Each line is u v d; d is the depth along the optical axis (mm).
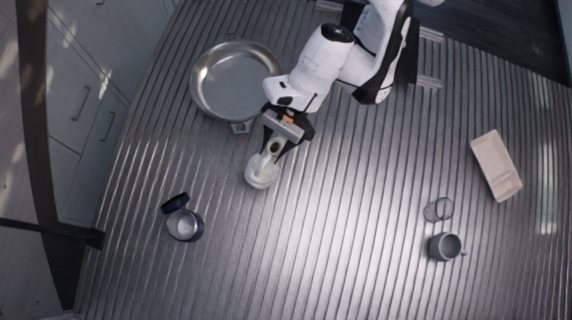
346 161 1065
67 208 1423
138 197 1007
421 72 1148
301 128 767
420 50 1174
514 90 1147
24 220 1111
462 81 1145
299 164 1046
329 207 1013
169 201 992
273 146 890
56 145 1267
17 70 936
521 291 940
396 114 1099
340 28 646
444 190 1033
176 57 1143
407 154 1072
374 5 582
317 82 672
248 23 1200
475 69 1164
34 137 1113
